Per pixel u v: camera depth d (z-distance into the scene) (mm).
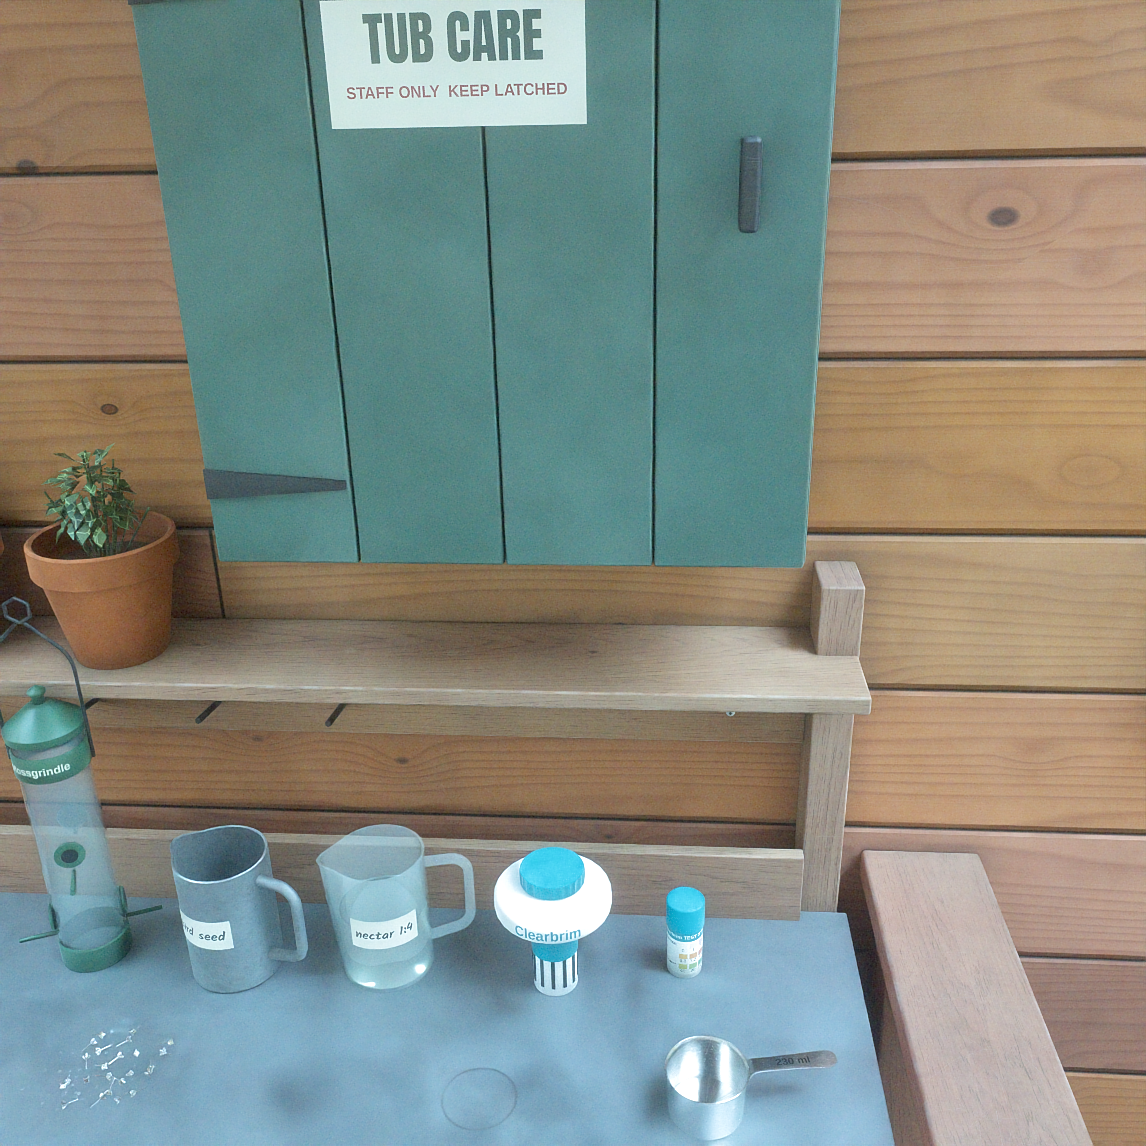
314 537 1029
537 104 868
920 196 1079
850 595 1169
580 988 1227
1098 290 1100
